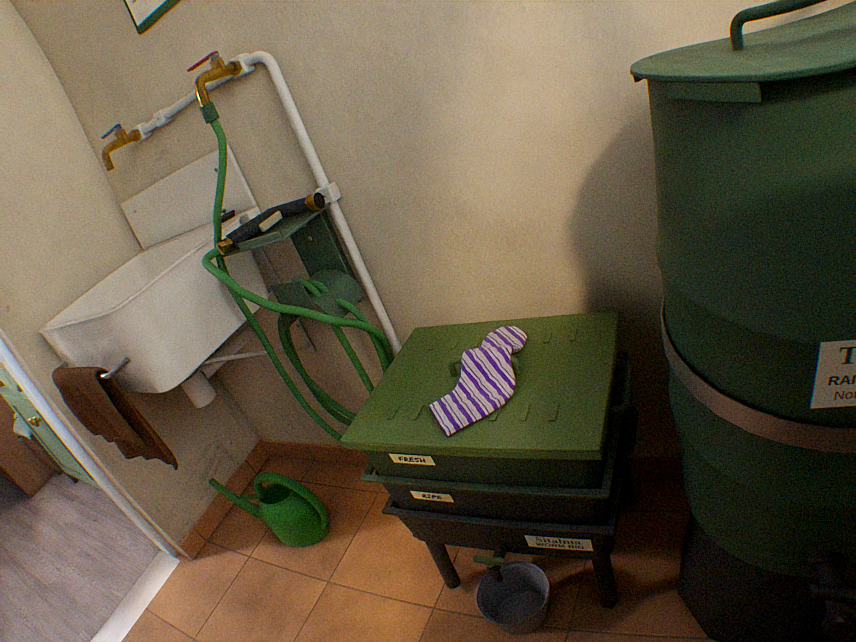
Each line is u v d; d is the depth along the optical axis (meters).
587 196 0.752
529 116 0.712
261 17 0.757
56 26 0.922
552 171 0.751
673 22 0.540
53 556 1.522
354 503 1.334
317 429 1.454
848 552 0.411
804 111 0.247
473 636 0.882
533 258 0.858
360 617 1.005
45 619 1.245
